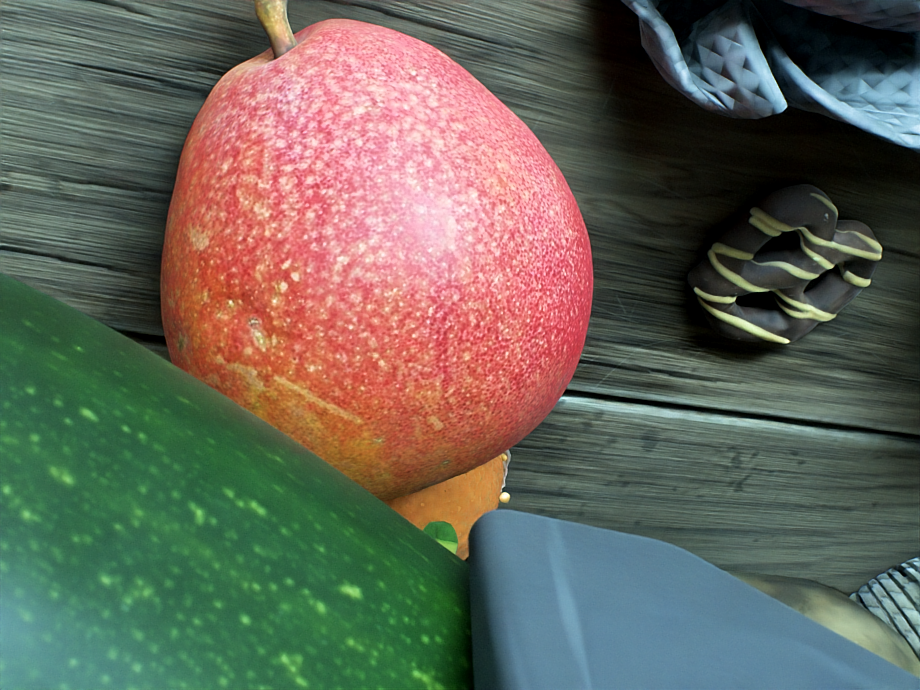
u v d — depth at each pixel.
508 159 0.257
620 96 0.320
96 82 0.275
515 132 0.264
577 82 0.313
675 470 0.410
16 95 0.271
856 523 0.459
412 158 0.247
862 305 0.392
